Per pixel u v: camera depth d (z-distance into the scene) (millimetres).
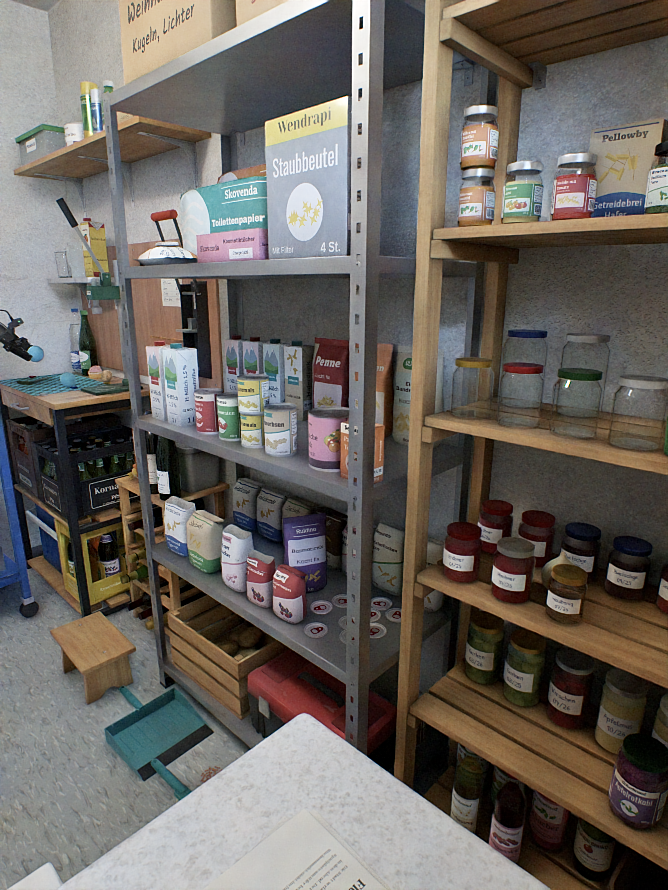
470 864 462
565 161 791
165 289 2082
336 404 1477
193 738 1654
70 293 2644
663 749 921
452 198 1220
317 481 1115
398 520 1522
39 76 2364
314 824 477
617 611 998
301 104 1375
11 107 2312
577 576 933
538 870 1177
